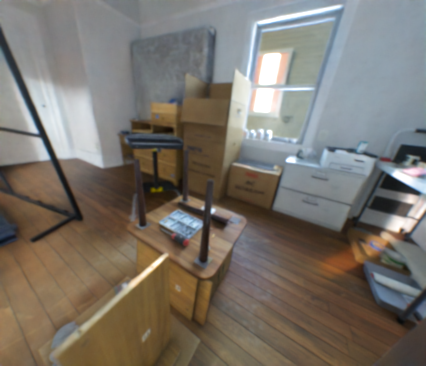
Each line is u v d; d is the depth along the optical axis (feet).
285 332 2.567
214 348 2.313
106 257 3.576
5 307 2.552
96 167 8.964
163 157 7.352
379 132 5.142
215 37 6.874
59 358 0.929
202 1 6.727
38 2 7.510
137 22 8.540
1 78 7.245
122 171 8.746
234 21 6.335
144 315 1.561
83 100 8.137
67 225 4.422
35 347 2.165
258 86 6.738
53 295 2.773
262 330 2.565
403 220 5.404
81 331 1.045
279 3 5.488
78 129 9.369
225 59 6.923
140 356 1.701
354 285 3.463
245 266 3.675
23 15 7.230
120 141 9.198
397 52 4.499
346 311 2.948
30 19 7.436
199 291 2.424
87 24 6.869
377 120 5.087
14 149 8.150
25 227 4.214
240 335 2.480
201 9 6.807
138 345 1.611
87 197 5.890
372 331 2.686
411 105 4.644
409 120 4.745
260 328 2.588
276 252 4.163
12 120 7.839
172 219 3.075
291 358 2.285
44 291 2.819
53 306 2.622
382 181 5.267
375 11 4.490
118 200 5.885
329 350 2.405
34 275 3.065
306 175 5.262
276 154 6.970
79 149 10.001
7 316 2.449
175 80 7.607
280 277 3.488
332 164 4.865
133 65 8.760
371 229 5.553
